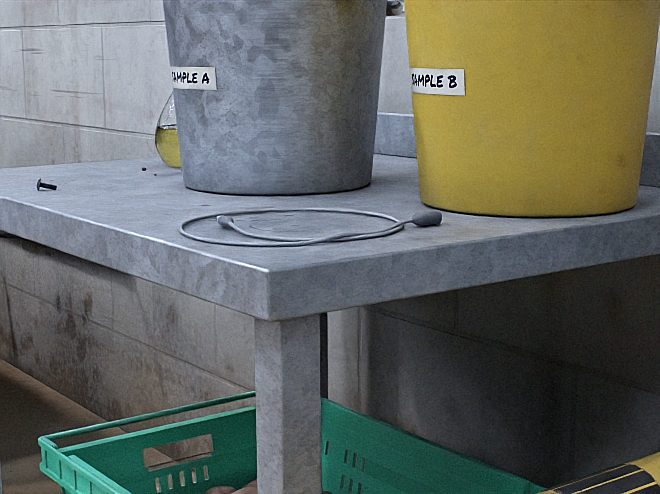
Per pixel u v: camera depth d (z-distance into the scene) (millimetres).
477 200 1086
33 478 2326
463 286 960
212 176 1254
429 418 1733
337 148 1247
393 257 910
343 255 896
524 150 1057
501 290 1579
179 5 1231
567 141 1054
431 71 1094
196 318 2279
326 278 874
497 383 1606
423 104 1120
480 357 1628
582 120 1051
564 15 1023
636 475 1017
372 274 900
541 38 1029
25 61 2838
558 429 1521
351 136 1258
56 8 2656
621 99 1064
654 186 1297
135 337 2508
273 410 895
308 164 1235
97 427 1549
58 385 2892
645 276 1378
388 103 1730
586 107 1049
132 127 2412
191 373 2320
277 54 1198
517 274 996
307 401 899
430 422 1733
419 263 927
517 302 1557
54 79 2708
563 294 1488
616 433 1441
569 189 1066
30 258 2951
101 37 2484
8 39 2912
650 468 1032
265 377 899
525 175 1063
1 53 2961
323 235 988
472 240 961
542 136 1051
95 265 2635
